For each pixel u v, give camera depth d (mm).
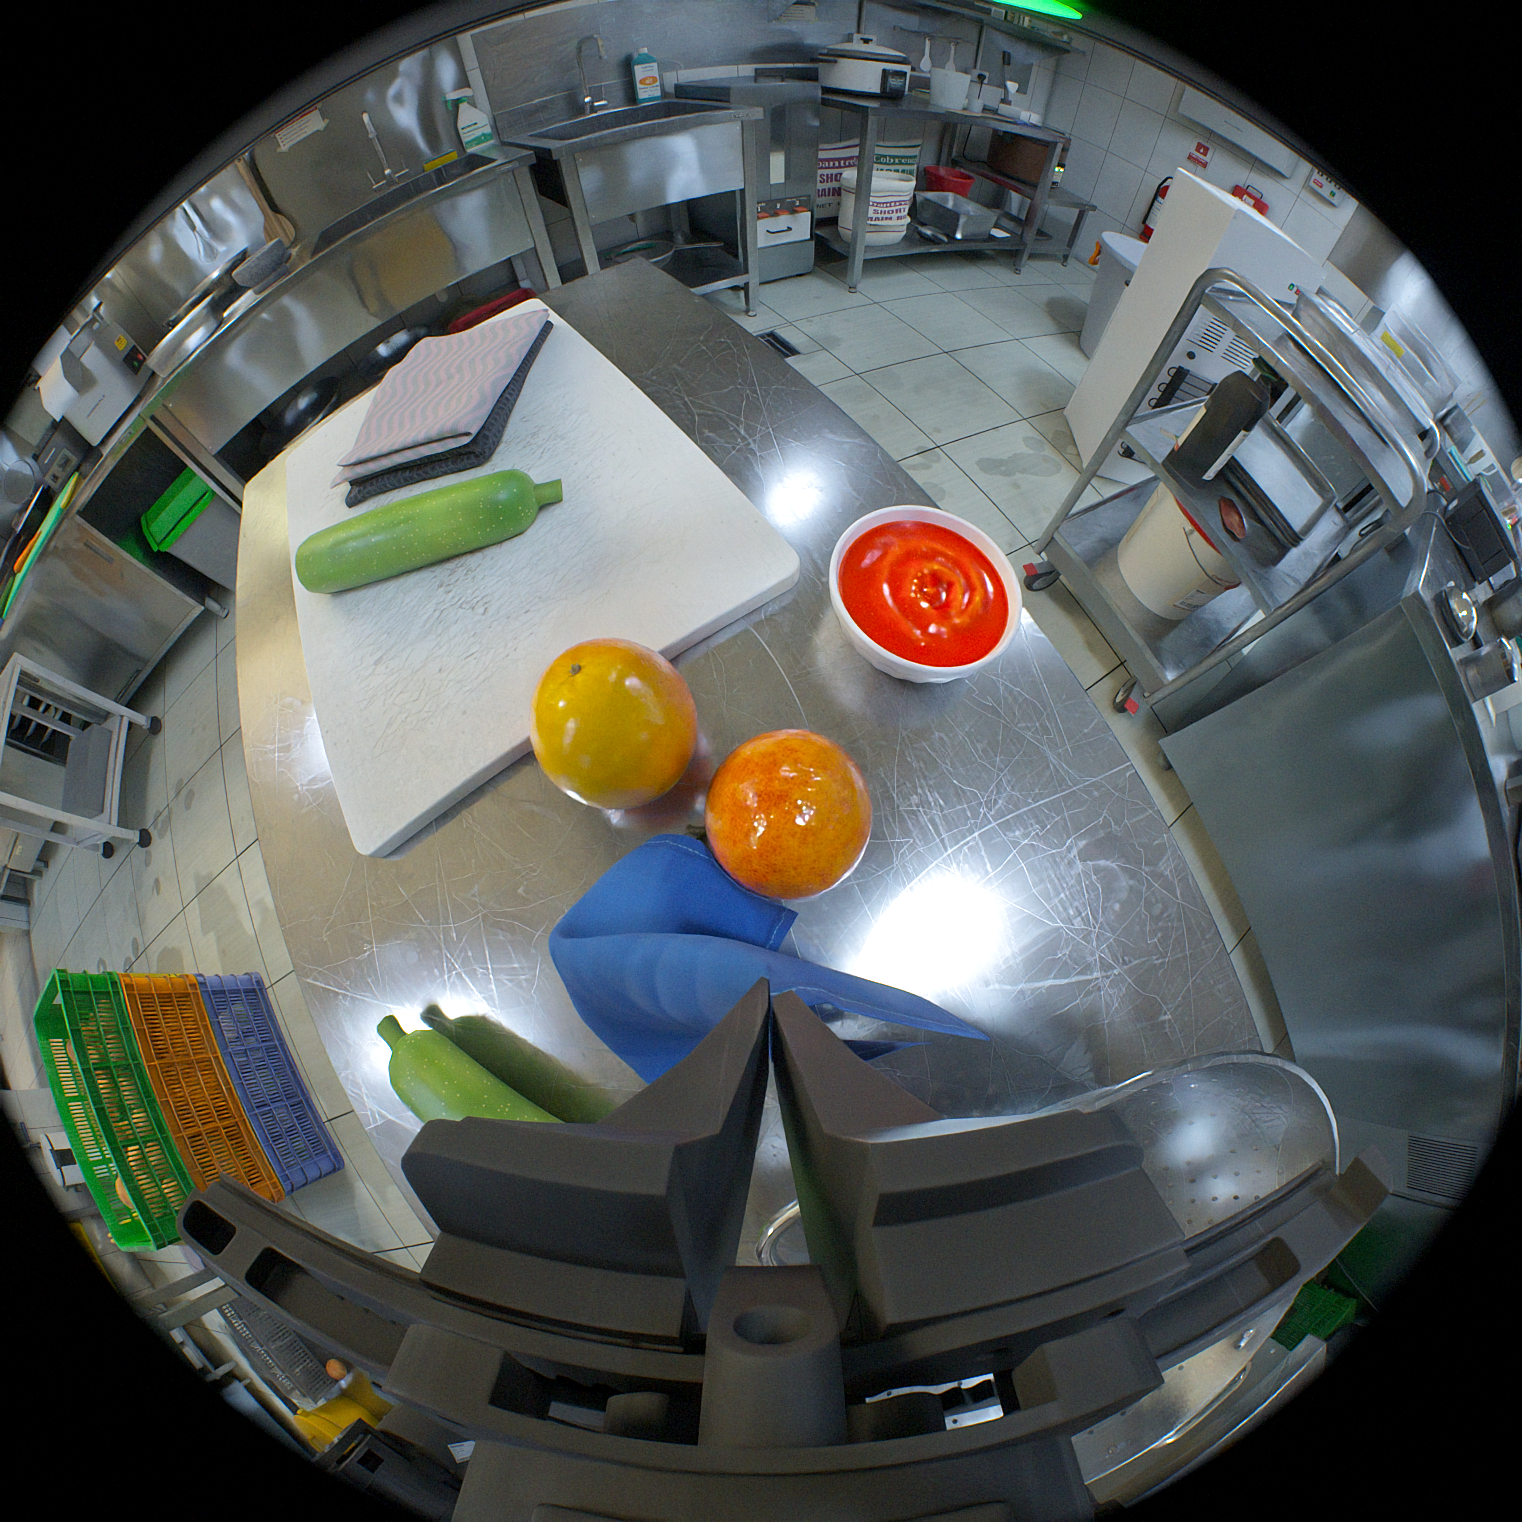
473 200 735
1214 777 898
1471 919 303
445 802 266
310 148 444
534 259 1401
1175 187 505
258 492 360
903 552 267
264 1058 884
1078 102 918
